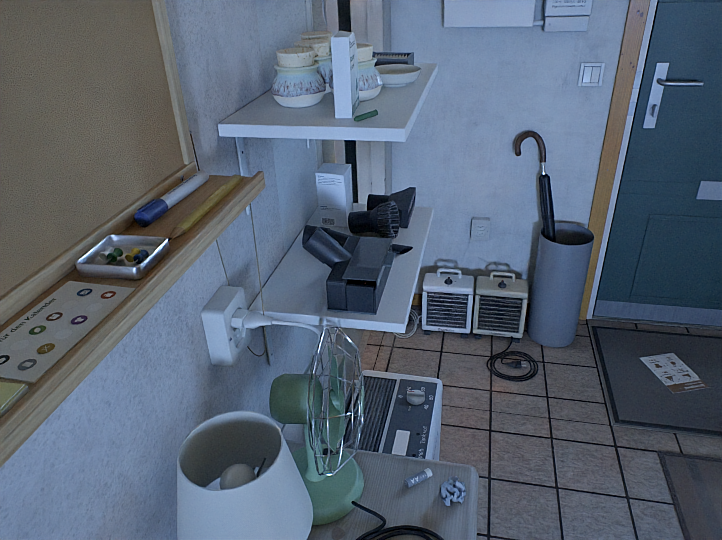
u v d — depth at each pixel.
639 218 2.239
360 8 1.904
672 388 2.094
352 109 0.778
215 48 0.760
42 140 0.461
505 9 1.880
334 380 0.838
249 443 0.746
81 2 0.493
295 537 0.666
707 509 1.653
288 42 1.034
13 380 0.372
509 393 2.113
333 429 0.815
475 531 0.893
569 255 2.118
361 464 1.002
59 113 0.477
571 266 2.140
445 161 2.282
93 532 0.580
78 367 0.384
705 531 1.592
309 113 0.808
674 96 1.996
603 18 1.918
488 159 2.242
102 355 0.408
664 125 2.050
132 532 0.650
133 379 0.629
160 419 0.692
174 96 0.642
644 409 2.009
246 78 0.865
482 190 2.311
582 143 2.137
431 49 2.081
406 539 0.873
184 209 0.610
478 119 2.172
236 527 0.614
